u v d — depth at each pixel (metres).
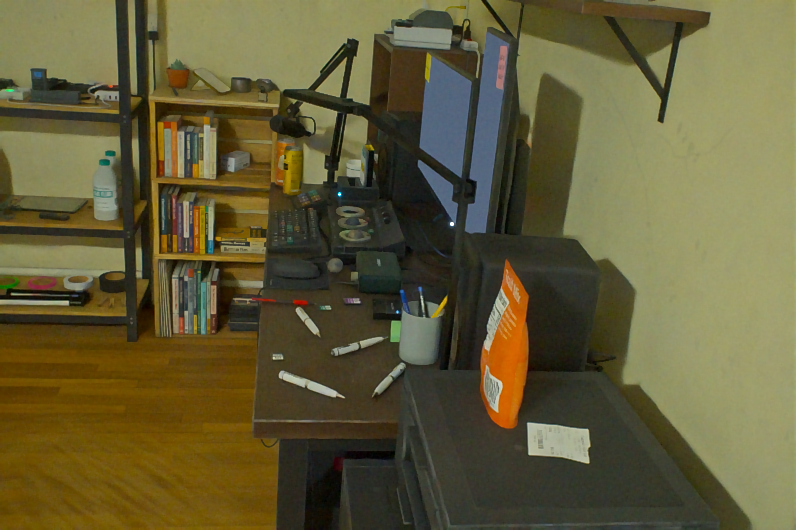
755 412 1.144
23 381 2.752
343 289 1.836
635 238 1.548
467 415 1.131
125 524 2.113
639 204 1.536
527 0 1.558
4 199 3.121
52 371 2.832
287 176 2.485
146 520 2.135
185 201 3.009
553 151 2.031
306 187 2.642
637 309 1.529
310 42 3.152
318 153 3.312
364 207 2.358
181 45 3.094
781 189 1.103
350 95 3.245
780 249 1.100
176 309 3.141
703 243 1.300
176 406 2.683
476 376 1.246
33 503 2.161
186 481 2.307
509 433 1.096
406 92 2.649
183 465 2.377
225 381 2.868
